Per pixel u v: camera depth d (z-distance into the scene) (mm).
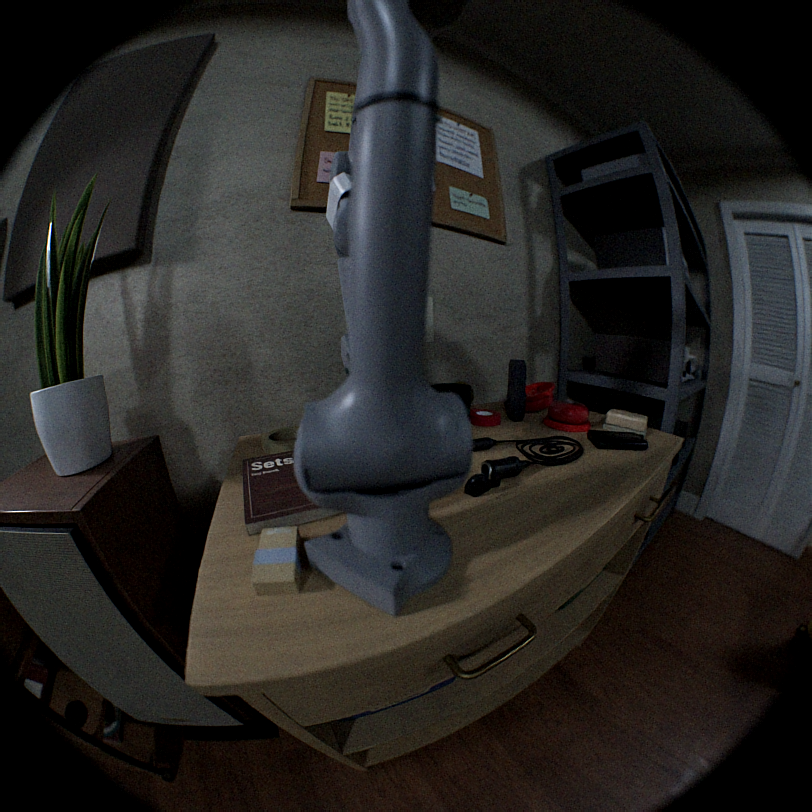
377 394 154
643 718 273
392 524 179
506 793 208
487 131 580
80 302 201
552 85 567
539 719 423
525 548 218
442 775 297
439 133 526
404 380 154
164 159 285
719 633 378
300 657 120
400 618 157
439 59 429
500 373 817
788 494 487
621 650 563
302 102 370
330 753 196
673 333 509
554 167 676
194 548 459
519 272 767
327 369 599
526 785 217
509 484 335
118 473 247
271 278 497
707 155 454
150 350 413
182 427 480
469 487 301
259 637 129
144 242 334
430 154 100
